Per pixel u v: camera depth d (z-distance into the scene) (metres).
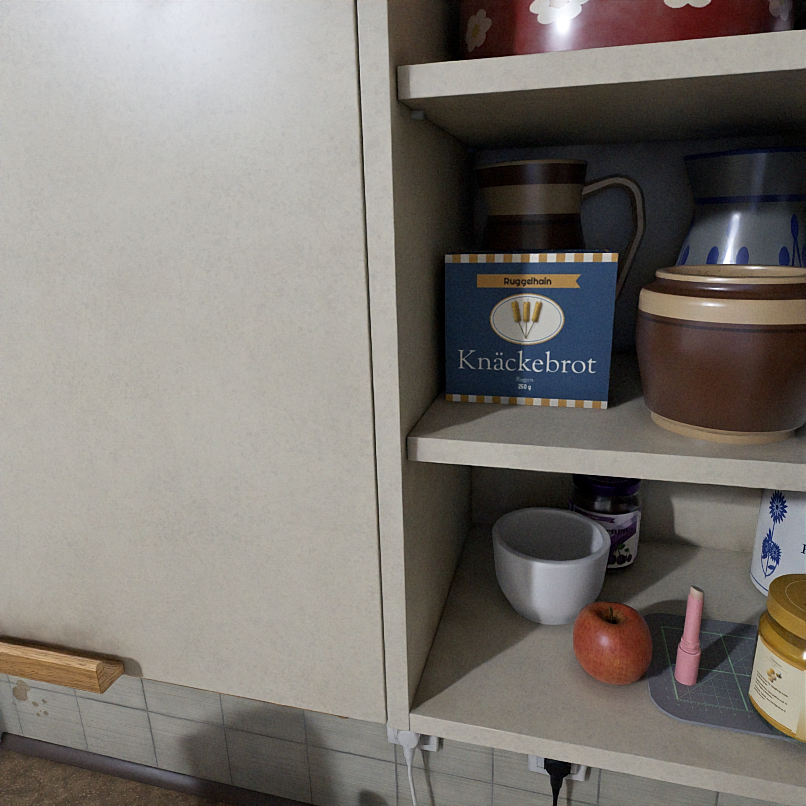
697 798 0.809
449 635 0.555
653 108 0.403
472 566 0.664
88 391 0.457
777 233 0.479
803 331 0.349
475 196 0.644
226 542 0.465
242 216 0.385
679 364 0.380
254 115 0.365
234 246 0.393
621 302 0.638
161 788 1.062
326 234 0.375
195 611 0.494
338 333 0.392
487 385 0.479
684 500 0.681
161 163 0.389
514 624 0.568
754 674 0.451
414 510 0.451
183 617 0.500
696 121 0.465
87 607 0.526
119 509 0.483
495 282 0.455
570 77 0.327
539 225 0.530
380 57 0.337
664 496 0.686
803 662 0.410
